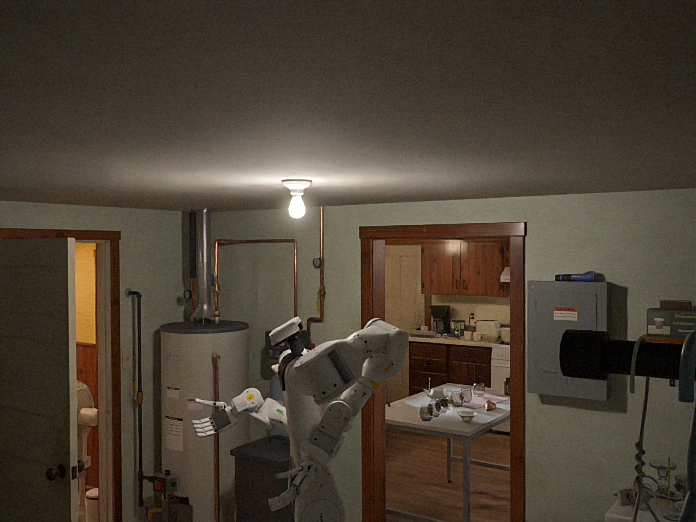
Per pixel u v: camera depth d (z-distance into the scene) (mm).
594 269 3247
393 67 999
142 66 987
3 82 1076
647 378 440
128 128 1483
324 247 4127
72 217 3867
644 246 3121
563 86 1120
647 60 968
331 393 1989
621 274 3179
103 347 4096
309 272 4194
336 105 1258
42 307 3080
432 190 3052
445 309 7818
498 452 6401
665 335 2927
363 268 3952
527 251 3427
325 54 931
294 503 2258
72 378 2968
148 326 4308
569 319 3213
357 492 4023
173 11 762
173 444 4069
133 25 808
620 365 419
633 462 3163
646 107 1289
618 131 1549
